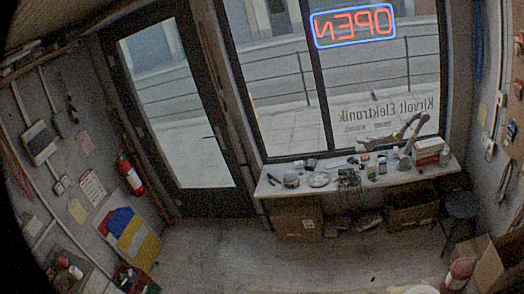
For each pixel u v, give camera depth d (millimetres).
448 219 1938
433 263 1615
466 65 1609
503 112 1282
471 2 1398
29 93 1175
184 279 1922
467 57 1581
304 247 2113
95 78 1927
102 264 1549
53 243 1132
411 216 1920
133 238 1987
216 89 1907
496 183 1398
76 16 1312
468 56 1576
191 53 1798
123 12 1475
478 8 1286
